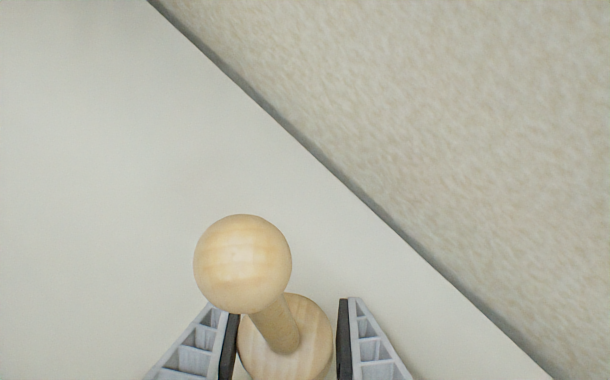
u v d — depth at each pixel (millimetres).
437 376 240
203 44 281
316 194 260
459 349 244
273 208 256
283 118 272
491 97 187
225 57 275
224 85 272
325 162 270
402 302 248
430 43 190
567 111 172
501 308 247
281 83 257
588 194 184
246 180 259
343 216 258
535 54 168
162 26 279
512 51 172
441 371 241
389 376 177
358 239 255
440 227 242
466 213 227
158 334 237
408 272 252
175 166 259
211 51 280
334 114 245
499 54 176
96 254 245
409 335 244
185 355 175
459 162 213
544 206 199
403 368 174
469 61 184
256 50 255
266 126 268
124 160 258
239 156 263
